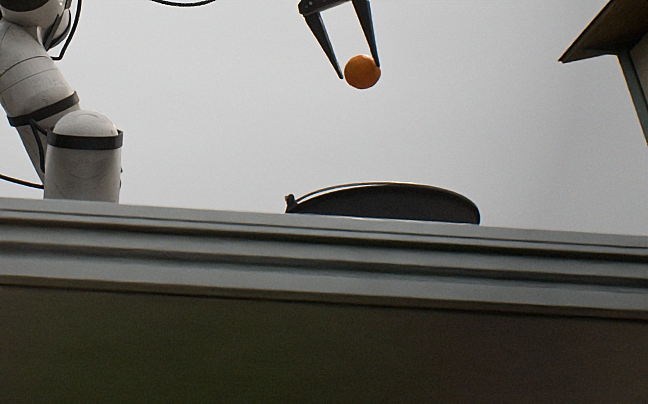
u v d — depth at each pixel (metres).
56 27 1.647
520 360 1.068
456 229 0.807
